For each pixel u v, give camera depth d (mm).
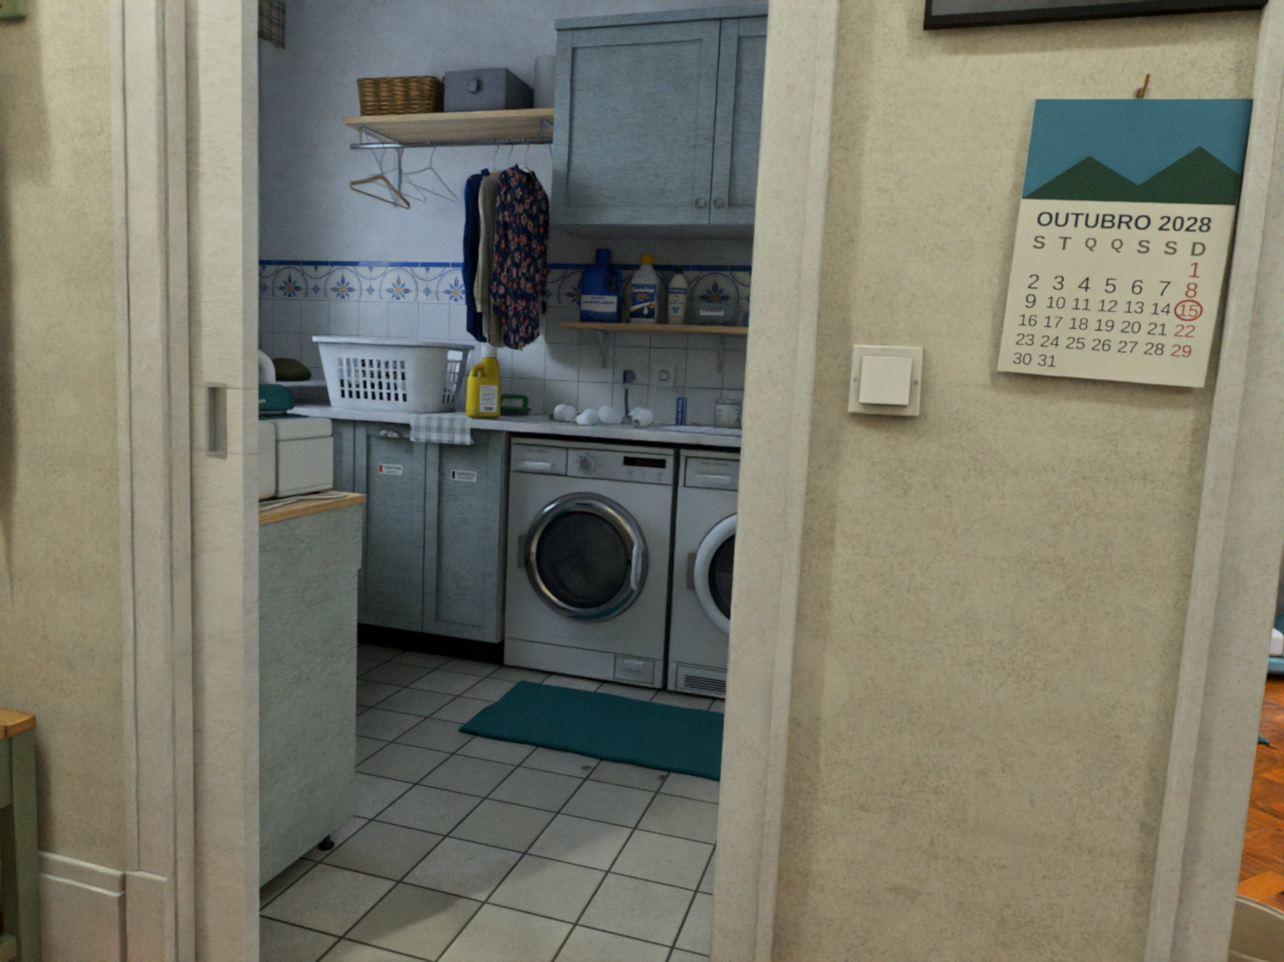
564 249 3601
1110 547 1008
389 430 3208
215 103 1351
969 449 1042
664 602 3020
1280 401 932
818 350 1082
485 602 3183
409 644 3373
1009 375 1022
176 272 1368
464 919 1757
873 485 1079
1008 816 1070
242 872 1484
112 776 1493
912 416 1052
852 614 1102
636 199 3148
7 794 1478
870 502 1082
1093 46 965
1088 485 1009
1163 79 948
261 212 4008
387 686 2995
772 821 1134
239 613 1433
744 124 3012
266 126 3956
